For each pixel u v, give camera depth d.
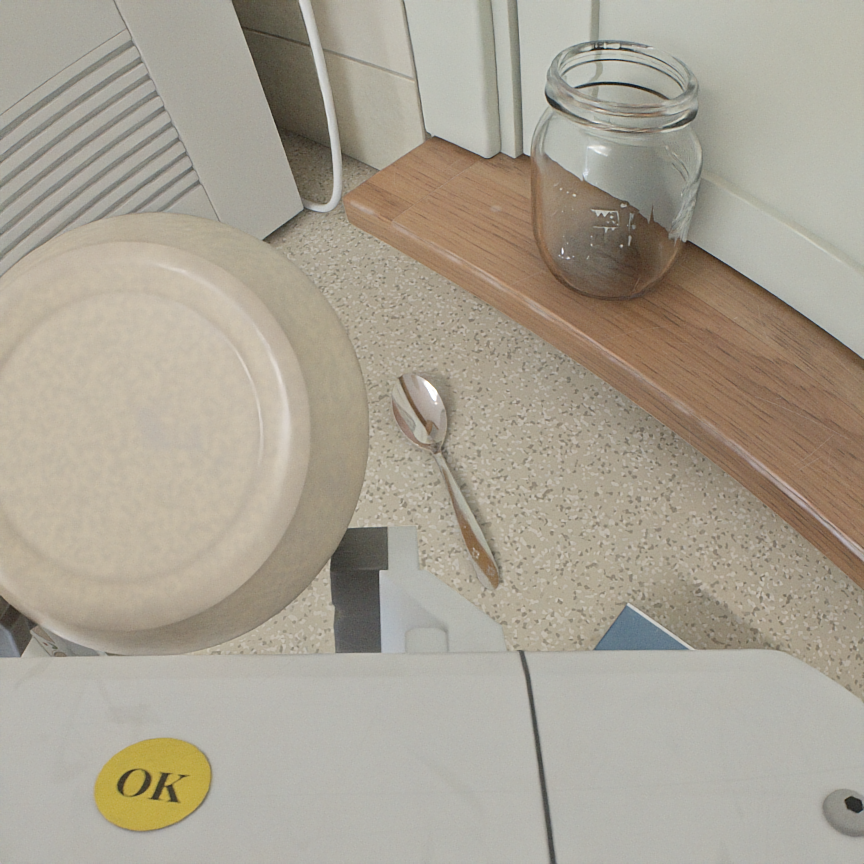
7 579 0.103
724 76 0.254
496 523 0.416
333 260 0.494
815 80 0.220
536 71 0.328
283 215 0.491
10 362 0.095
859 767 0.068
